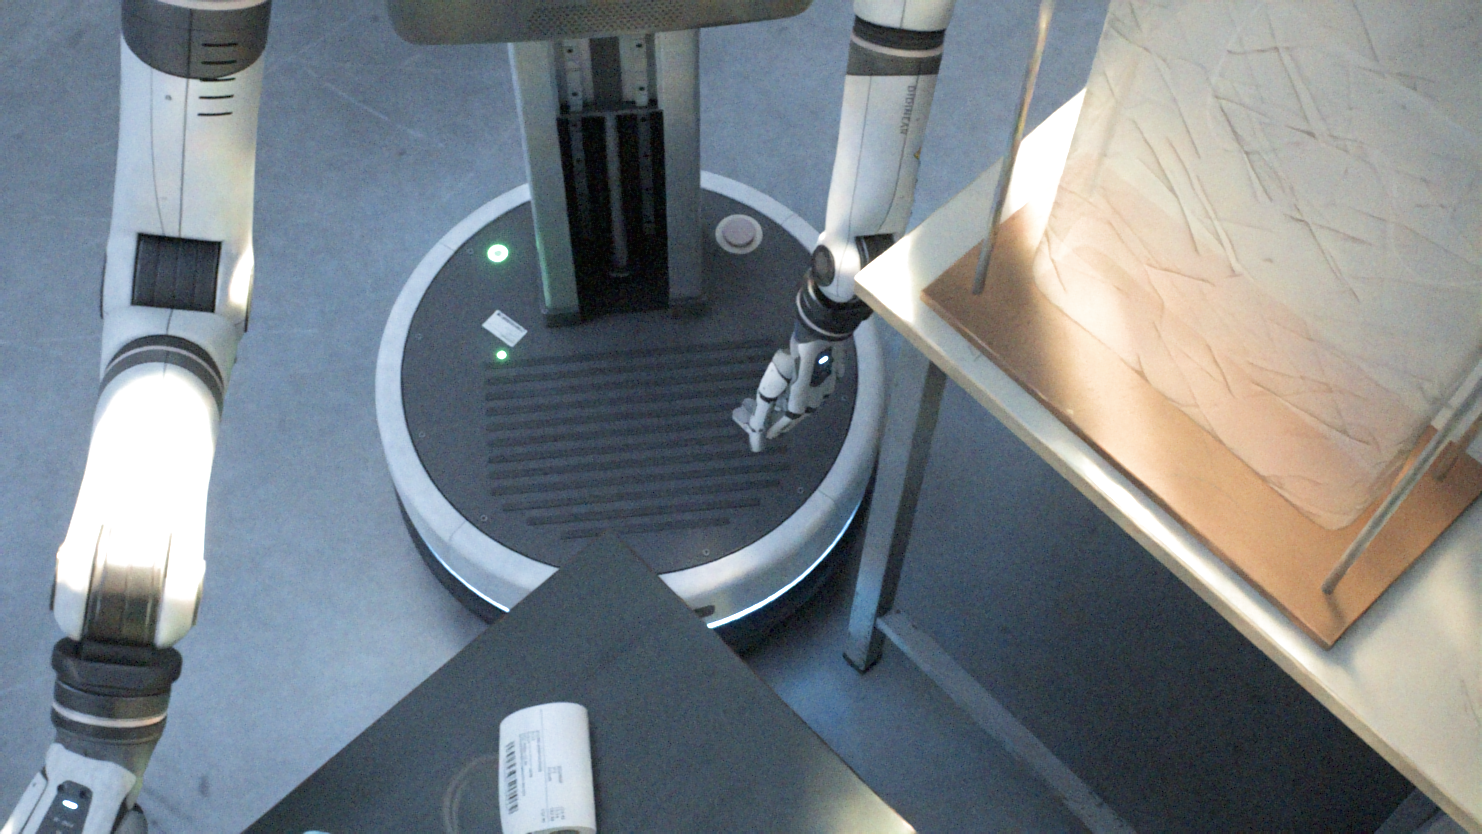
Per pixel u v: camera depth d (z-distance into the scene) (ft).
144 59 3.866
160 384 3.792
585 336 6.467
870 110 5.080
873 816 3.978
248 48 3.909
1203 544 4.186
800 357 5.621
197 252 4.130
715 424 6.309
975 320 4.410
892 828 3.966
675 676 4.118
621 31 4.139
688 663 4.132
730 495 6.195
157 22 3.814
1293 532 4.165
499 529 6.136
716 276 6.579
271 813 3.976
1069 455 4.294
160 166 3.984
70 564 3.314
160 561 3.349
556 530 6.135
